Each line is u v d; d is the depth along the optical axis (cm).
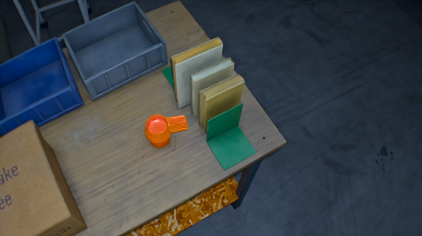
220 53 97.2
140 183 99.7
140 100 112.5
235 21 246.4
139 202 97.0
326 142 204.2
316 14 255.1
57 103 102.1
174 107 111.8
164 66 119.2
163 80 116.5
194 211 160.2
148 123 99.2
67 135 105.6
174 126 98.3
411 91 226.1
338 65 232.3
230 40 237.5
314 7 258.8
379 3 268.9
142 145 105.2
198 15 247.8
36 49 107.5
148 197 97.8
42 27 236.4
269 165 196.0
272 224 180.5
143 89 114.5
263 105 214.2
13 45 231.3
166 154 104.2
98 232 92.4
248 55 232.0
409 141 207.0
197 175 101.6
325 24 250.5
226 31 241.4
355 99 219.8
